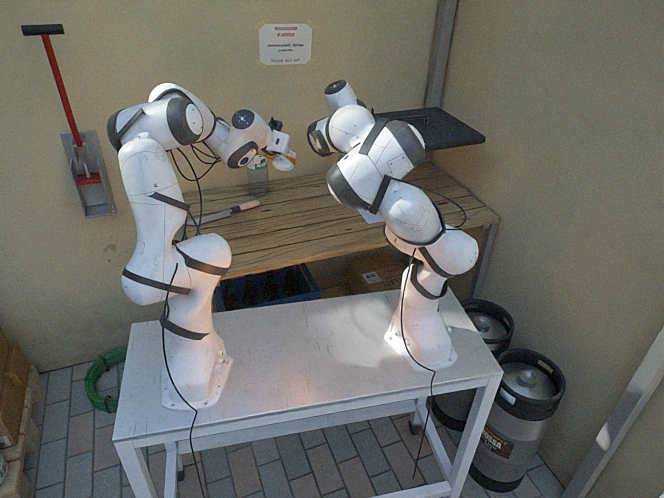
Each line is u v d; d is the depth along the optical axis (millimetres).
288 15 1794
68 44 1587
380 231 1806
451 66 2071
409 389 1261
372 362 1325
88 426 2044
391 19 1950
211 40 1743
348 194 972
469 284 2254
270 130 1494
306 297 1956
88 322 2208
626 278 1454
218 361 1257
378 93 2114
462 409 1997
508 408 1608
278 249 1689
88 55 1626
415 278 1254
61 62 1608
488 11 1796
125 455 1153
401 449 2005
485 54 1856
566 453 1847
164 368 1272
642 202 1359
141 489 1247
